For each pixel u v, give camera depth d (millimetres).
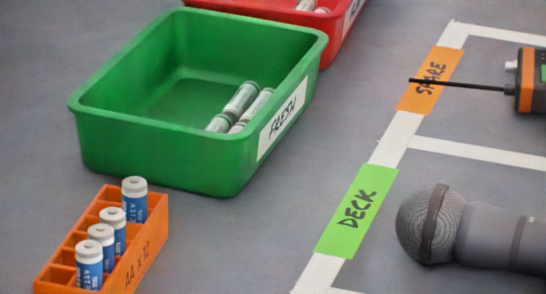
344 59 1198
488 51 1220
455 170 1053
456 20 1270
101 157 1021
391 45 1223
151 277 928
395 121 1110
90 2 1279
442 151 1074
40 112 1107
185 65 1161
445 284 931
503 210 933
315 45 1098
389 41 1230
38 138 1073
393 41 1230
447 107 1134
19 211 988
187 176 1004
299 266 944
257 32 1132
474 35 1246
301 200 1012
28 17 1250
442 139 1091
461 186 1034
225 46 1145
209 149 987
